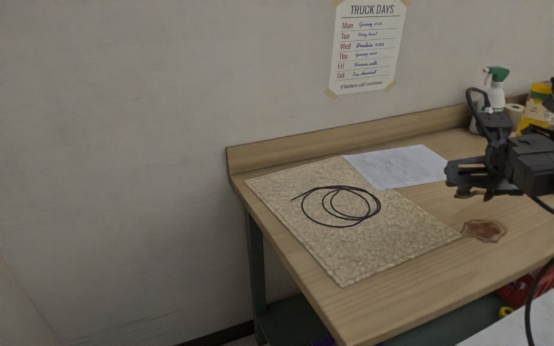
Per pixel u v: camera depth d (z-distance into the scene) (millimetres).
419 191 1002
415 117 1249
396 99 1200
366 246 809
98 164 921
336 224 874
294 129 1100
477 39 1204
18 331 889
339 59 1035
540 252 788
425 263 770
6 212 885
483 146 1235
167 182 1024
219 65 911
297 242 825
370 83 1122
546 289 1466
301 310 1418
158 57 846
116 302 1179
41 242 966
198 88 920
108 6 752
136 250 1103
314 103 1080
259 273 1267
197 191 1079
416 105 1249
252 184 1026
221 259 1264
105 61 806
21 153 831
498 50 1270
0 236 909
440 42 1149
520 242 820
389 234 844
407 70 1155
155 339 1348
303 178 1053
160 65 857
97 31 769
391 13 1025
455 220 893
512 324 686
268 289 1454
